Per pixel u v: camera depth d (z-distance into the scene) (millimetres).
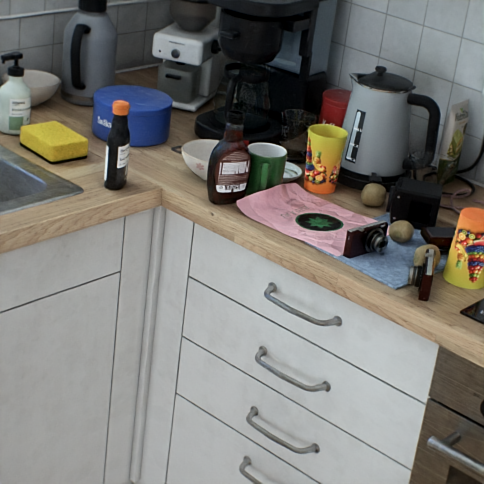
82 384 2360
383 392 2052
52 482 2406
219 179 2188
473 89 2440
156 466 2557
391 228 2130
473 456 1922
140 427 2539
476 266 1997
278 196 2254
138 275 2364
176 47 2636
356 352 2072
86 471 2479
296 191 2306
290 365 2194
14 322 2145
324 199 2307
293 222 2180
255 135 2486
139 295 2391
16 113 2399
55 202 2134
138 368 2481
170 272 2364
